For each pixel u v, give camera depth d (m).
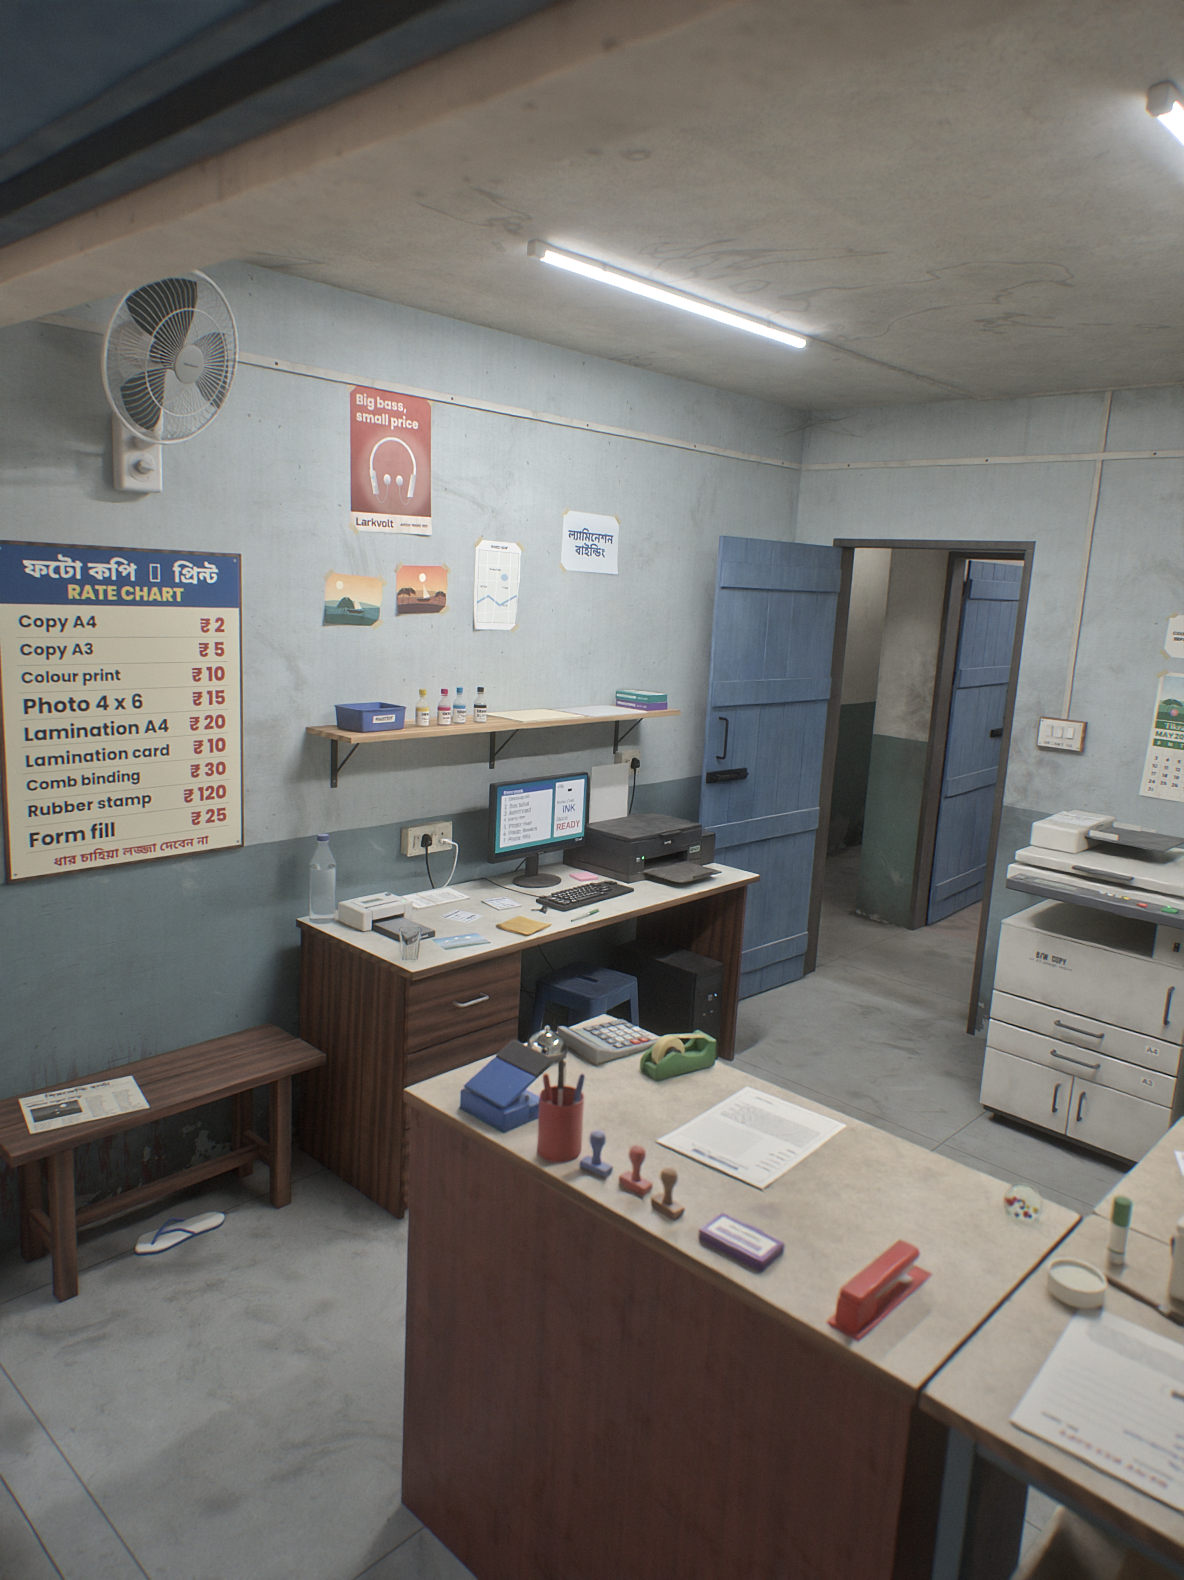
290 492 3.131
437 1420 2.073
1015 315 3.058
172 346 2.598
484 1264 1.925
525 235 2.558
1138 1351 1.425
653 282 2.889
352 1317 2.711
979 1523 1.632
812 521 4.926
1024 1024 3.730
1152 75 1.644
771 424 4.724
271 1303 2.747
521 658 3.887
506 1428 1.928
